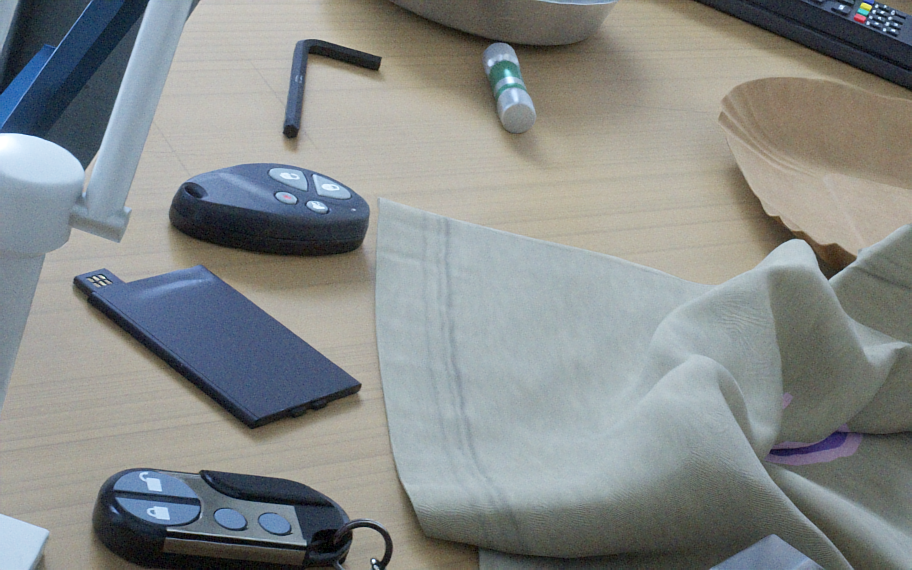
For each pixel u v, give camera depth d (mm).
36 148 546
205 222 760
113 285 716
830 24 1099
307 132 858
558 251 831
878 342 837
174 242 757
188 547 604
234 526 612
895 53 1094
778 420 729
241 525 613
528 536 652
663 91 1001
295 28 938
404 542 651
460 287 786
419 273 785
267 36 923
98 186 540
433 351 743
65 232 542
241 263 759
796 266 778
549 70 982
